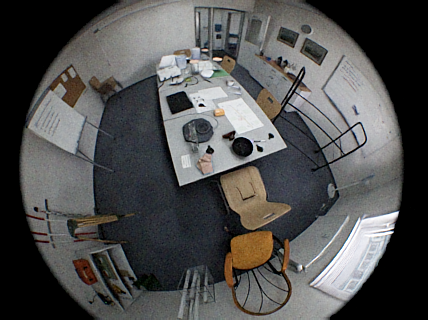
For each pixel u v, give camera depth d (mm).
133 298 597
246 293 696
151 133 1798
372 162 562
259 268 1085
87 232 875
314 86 1290
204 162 824
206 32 2507
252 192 1084
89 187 1290
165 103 1066
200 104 1035
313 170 1601
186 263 1198
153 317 346
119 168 1585
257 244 889
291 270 740
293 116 2064
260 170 1637
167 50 1840
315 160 1735
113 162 1615
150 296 771
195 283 836
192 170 843
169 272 1127
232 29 2460
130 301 514
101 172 1546
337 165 1431
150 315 368
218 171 846
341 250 435
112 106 2105
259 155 897
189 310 510
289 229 1354
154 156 1665
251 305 488
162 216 1398
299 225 1366
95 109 1648
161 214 1406
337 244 570
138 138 1767
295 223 1380
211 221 1404
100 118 1882
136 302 551
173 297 804
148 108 2002
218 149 902
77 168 1071
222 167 856
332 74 746
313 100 1493
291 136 1871
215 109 976
